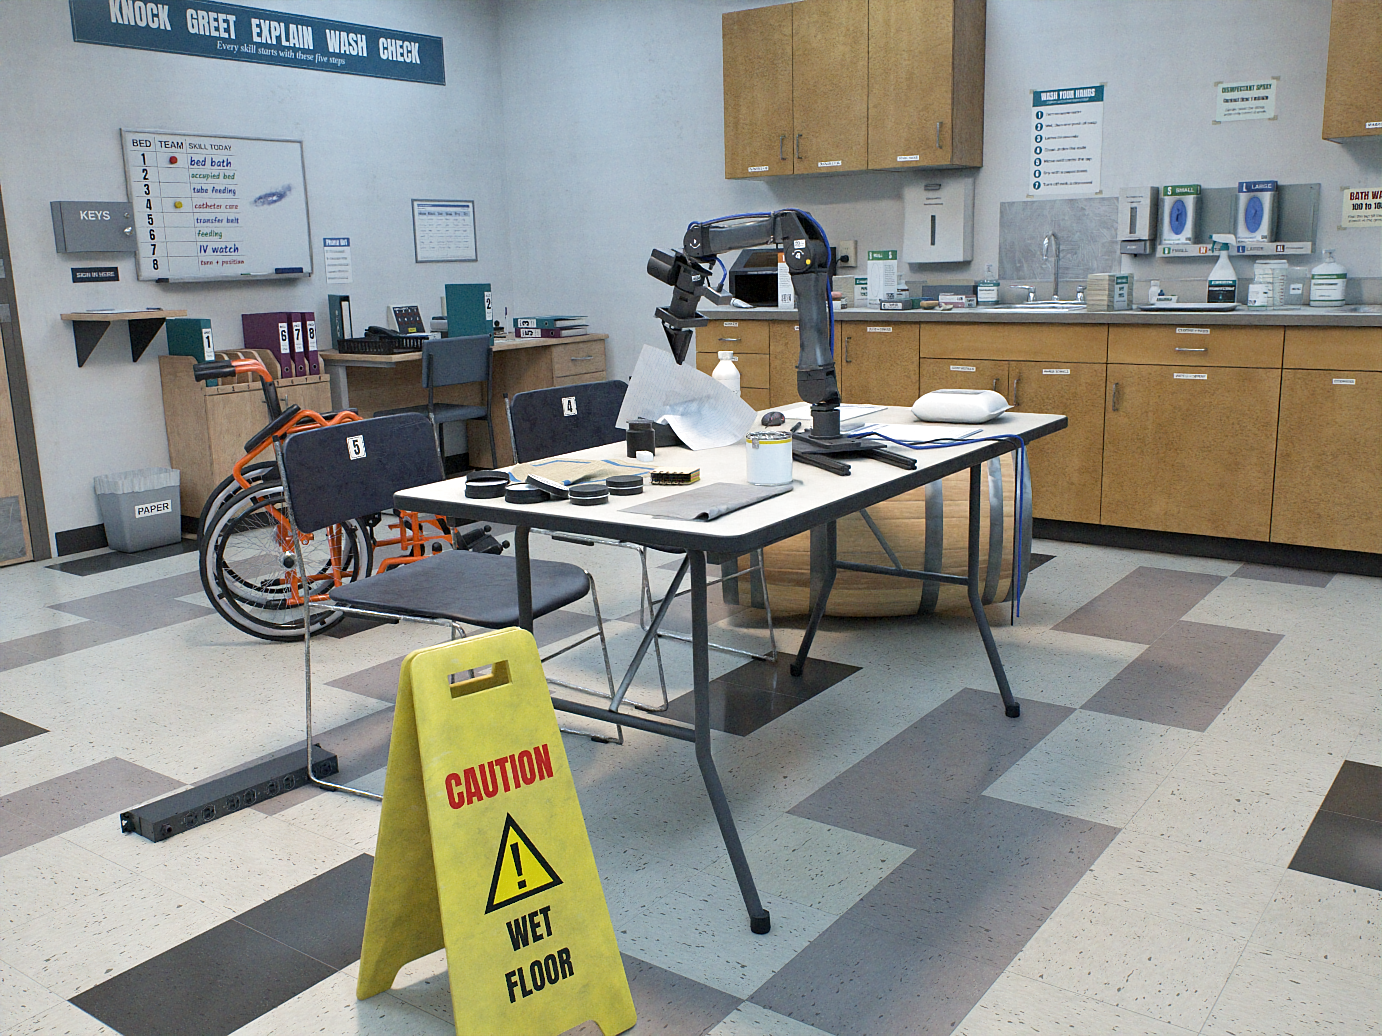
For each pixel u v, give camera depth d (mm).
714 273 6316
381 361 5658
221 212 5600
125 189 5247
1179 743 2949
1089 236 5191
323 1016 1973
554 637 3897
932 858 2428
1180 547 4697
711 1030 1911
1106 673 3438
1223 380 4427
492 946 1793
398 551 5101
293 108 5859
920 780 2784
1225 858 2397
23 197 4918
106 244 5114
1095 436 4732
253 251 5751
